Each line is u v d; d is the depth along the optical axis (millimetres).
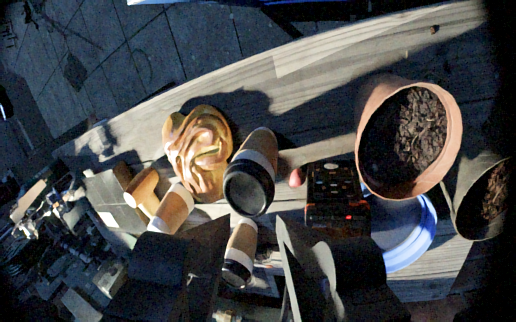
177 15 1090
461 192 149
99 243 907
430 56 177
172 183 422
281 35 973
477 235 160
